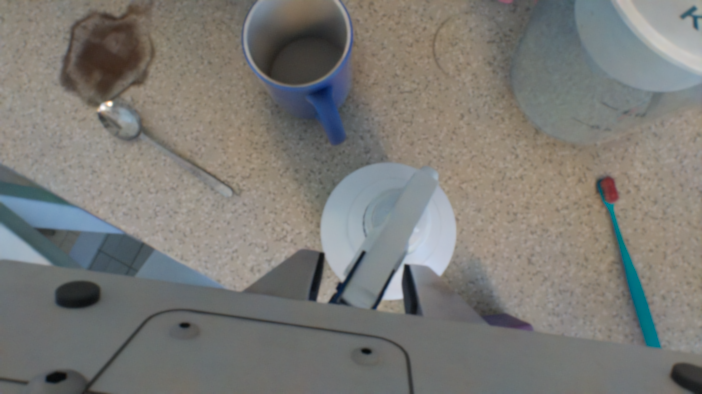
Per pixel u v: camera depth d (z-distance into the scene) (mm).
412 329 82
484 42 469
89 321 73
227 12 481
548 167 455
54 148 472
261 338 74
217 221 459
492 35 470
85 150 471
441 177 457
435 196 307
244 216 459
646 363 81
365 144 463
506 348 80
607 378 76
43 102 477
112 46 481
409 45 472
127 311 77
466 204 454
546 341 84
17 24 486
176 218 461
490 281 446
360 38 474
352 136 464
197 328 73
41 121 475
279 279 152
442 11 474
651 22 253
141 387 61
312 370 68
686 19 235
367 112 466
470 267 447
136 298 81
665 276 441
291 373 67
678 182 450
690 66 254
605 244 446
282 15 417
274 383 65
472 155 458
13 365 61
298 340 75
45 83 479
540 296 443
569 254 446
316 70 465
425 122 463
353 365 71
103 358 65
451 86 466
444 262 306
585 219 449
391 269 158
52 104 477
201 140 468
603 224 448
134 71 477
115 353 66
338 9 384
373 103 467
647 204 448
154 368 64
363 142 463
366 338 78
